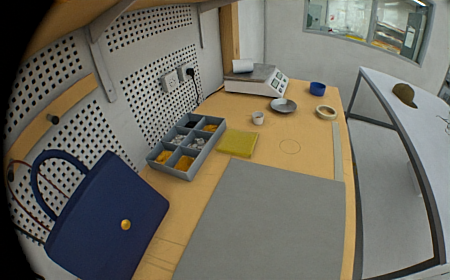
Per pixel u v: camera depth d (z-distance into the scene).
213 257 0.330
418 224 0.895
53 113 0.215
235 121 0.682
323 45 1.731
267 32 1.824
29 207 0.153
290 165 0.522
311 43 1.765
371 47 1.499
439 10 0.644
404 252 0.774
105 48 0.330
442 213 0.328
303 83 0.961
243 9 1.131
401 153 1.460
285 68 2.120
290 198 0.436
